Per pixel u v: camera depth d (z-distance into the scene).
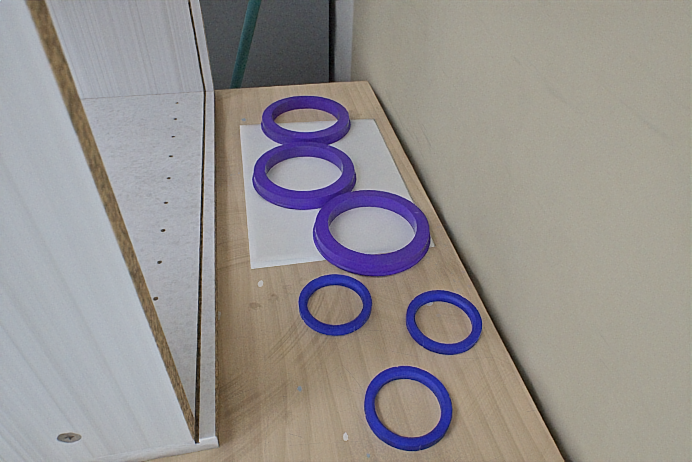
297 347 0.464
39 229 0.227
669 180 0.281
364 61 0.963
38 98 0.188
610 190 0.329
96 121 0.721
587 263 0.362
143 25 0.717
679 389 0.291
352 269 0.533
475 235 0.547
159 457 0.383
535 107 0.405
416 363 0.455
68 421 0.329
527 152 0.424
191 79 0.782
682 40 0.263
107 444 0.356
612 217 0.330
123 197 0.593
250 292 0.512
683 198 0.273
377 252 0.561
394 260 0.529
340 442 0.398
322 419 0.412
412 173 0.679
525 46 0.409
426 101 0.652
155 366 0.309
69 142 0.202
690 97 0.262
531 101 0.410
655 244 0.297
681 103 0.268
